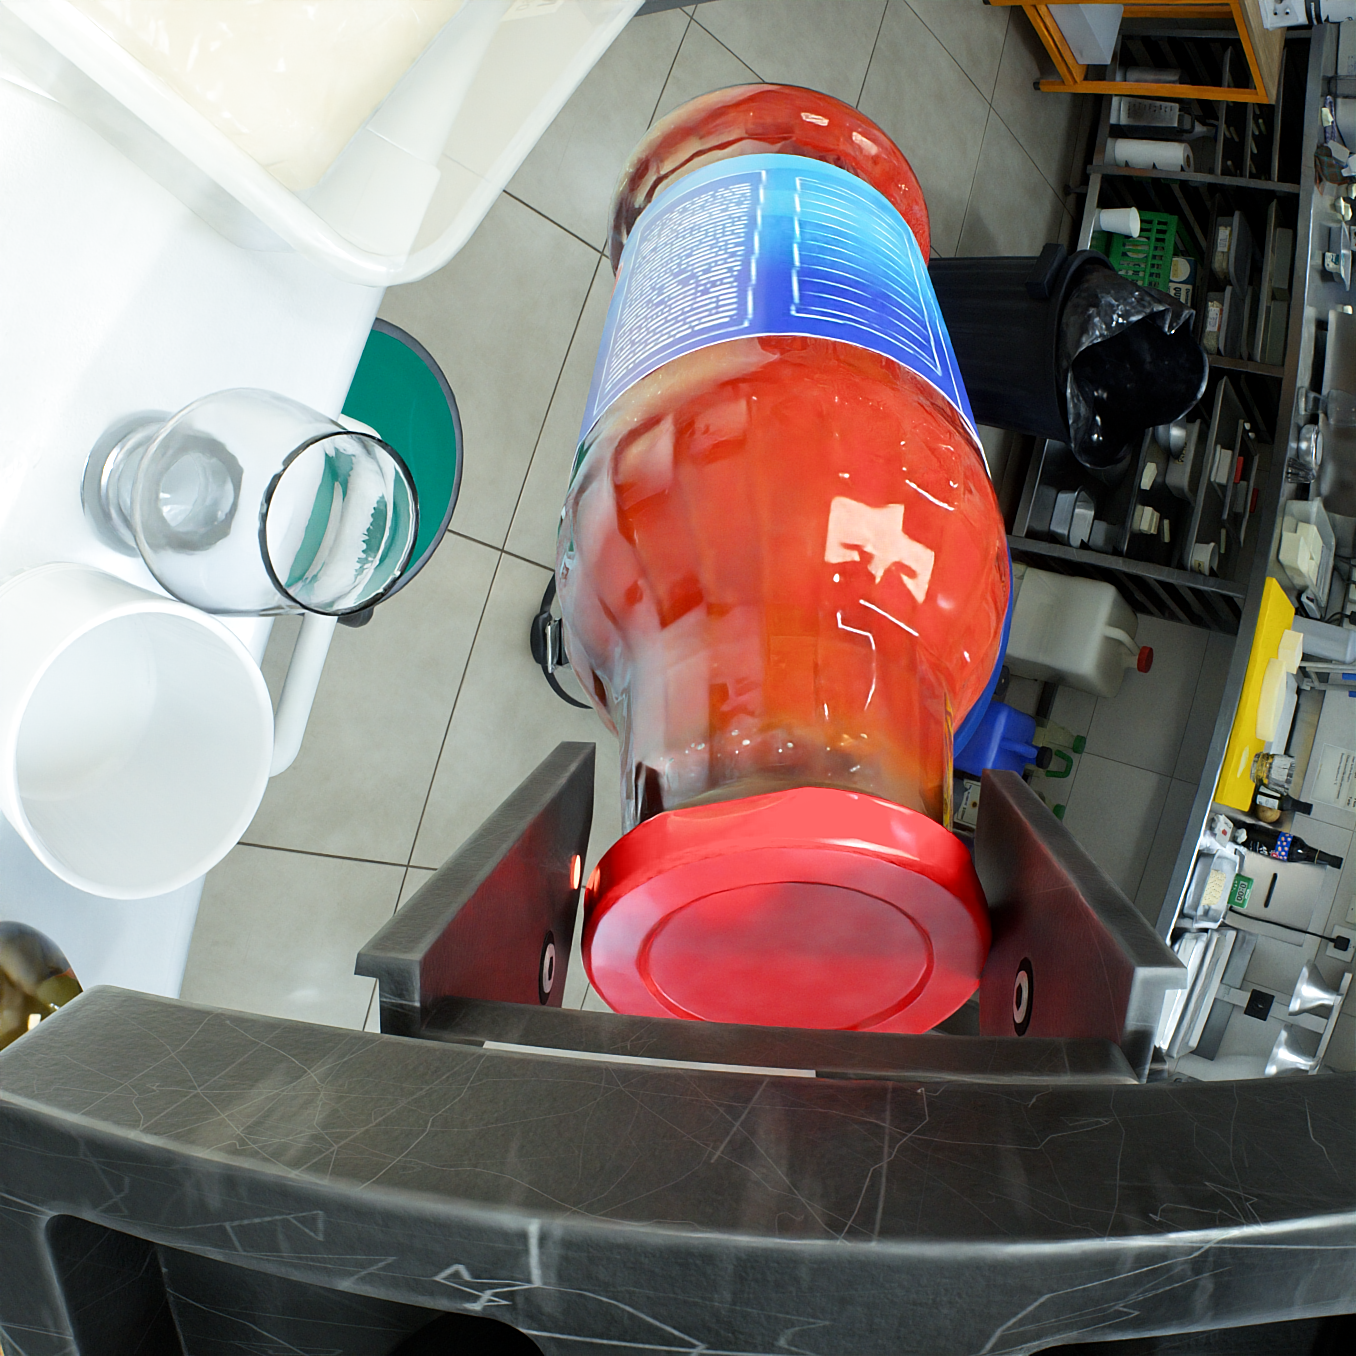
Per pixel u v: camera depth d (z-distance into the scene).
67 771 0.494
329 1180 0.053
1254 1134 0.058
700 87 1.893
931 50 2.378
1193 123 2.713
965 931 0.133
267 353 0.529
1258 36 2.138
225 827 0.445
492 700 1.899
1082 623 2.695
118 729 0.510
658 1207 0.053
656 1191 0.055
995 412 2.308
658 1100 0.064
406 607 1.731
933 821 0.131
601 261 1.839
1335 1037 2.487
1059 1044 0.080
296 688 0.612
